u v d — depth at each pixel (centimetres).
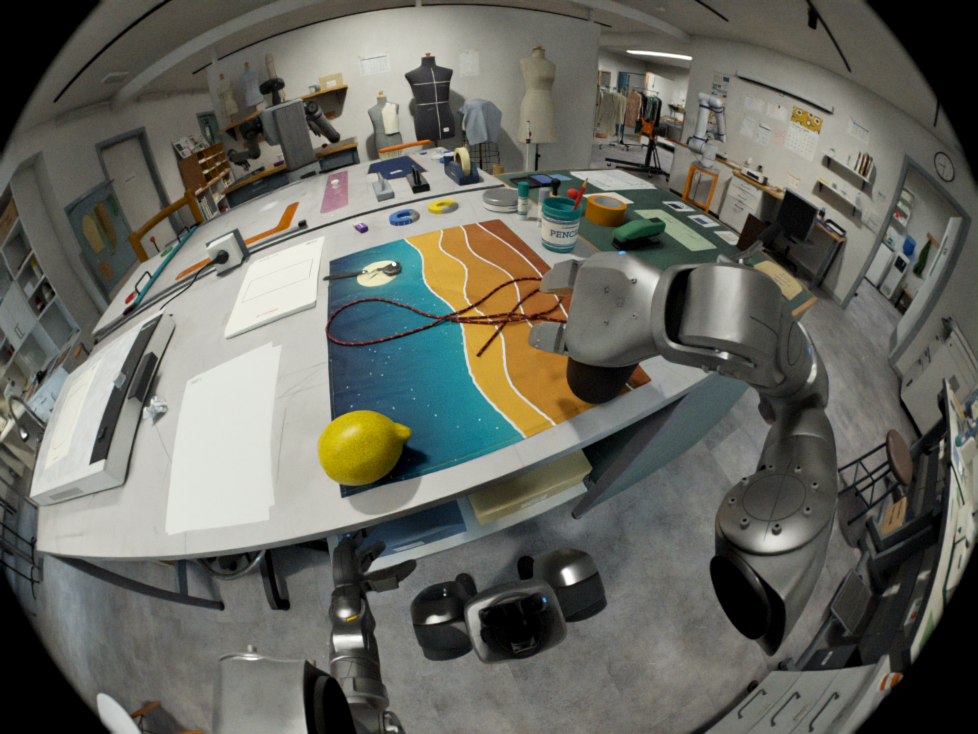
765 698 29.2
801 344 12.7
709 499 106.1
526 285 53.0
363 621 28.0
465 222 71.4
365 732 9.8
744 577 8.5
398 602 89.5
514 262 58.1
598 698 60.7
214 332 50.2
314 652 72.1
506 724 57.0
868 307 202.3
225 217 109.7
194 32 74.5
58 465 18.9
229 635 67.7
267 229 84.6
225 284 63.0
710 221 82.1
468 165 88.2
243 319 49.6
